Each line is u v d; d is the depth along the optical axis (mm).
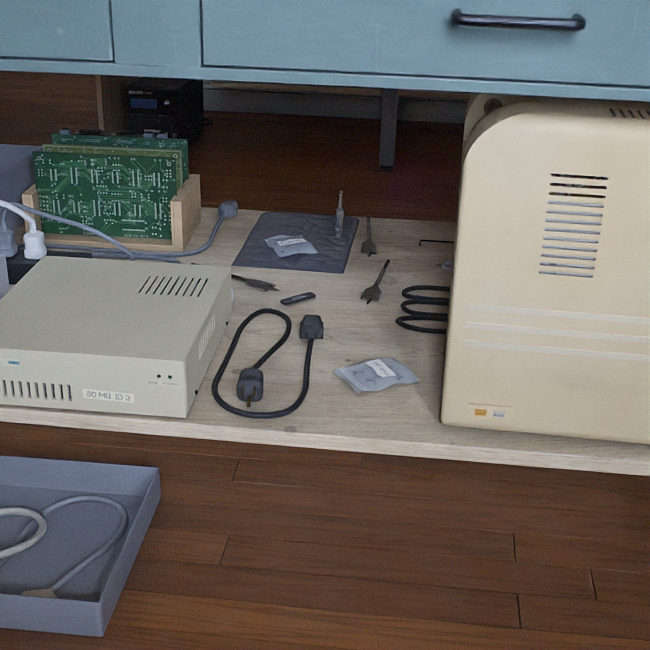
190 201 1525
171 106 2750
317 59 820
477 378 1000
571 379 985
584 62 796
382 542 1247
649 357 961
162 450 1429
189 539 1243
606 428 1003
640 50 787
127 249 1368
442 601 1149
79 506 1295
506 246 936
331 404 1082
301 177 2688
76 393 1042
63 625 1076
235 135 3085
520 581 1184
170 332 1072
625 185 894
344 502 1323
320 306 1320
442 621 1120
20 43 844
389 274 1430
